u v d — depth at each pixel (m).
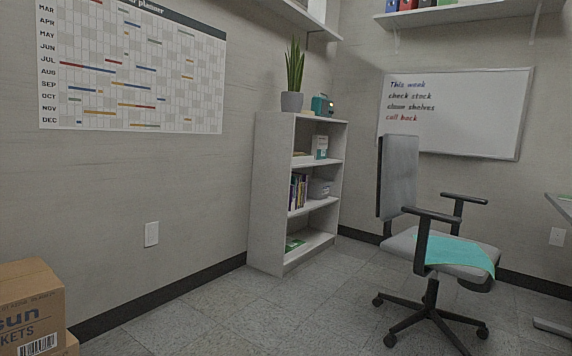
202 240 1.730
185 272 1.660
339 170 2.495
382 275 2.086
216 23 1.593
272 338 1.382
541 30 1.931
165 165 1.464
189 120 1.539
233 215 1.915
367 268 2.175
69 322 1.208
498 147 2.090
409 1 2.083
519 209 2.057
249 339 1.363
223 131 1.743
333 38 2.423
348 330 1.480
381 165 1.453
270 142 1.892
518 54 2.004
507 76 2.036
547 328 1.590
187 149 1.556
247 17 1.771
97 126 1.189
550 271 1.987
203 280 1.775
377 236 2.623
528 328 1.617
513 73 2.017
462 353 1.288
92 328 1.282
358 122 2.654
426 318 1.511
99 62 1.163
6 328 0.782
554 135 1.930
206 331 1.392
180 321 1.445
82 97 1.132
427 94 2.319
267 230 1.954
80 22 1.093
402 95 2.421
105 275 1.300
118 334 1.328
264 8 1.879
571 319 1.736
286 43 2.113
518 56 2.005
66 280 1.177
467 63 2.168
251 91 1.889
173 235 1.560
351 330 1.482
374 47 2.531
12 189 1.004
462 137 2.207
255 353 1.283
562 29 1.875
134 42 1.260
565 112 1.894
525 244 2.052
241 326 1.445
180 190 1.556
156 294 1.521
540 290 2.020
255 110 1.945
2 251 1.005
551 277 1.987
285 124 1.819
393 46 2.445
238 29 1.727
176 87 1.451
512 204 2.077
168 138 1.456
